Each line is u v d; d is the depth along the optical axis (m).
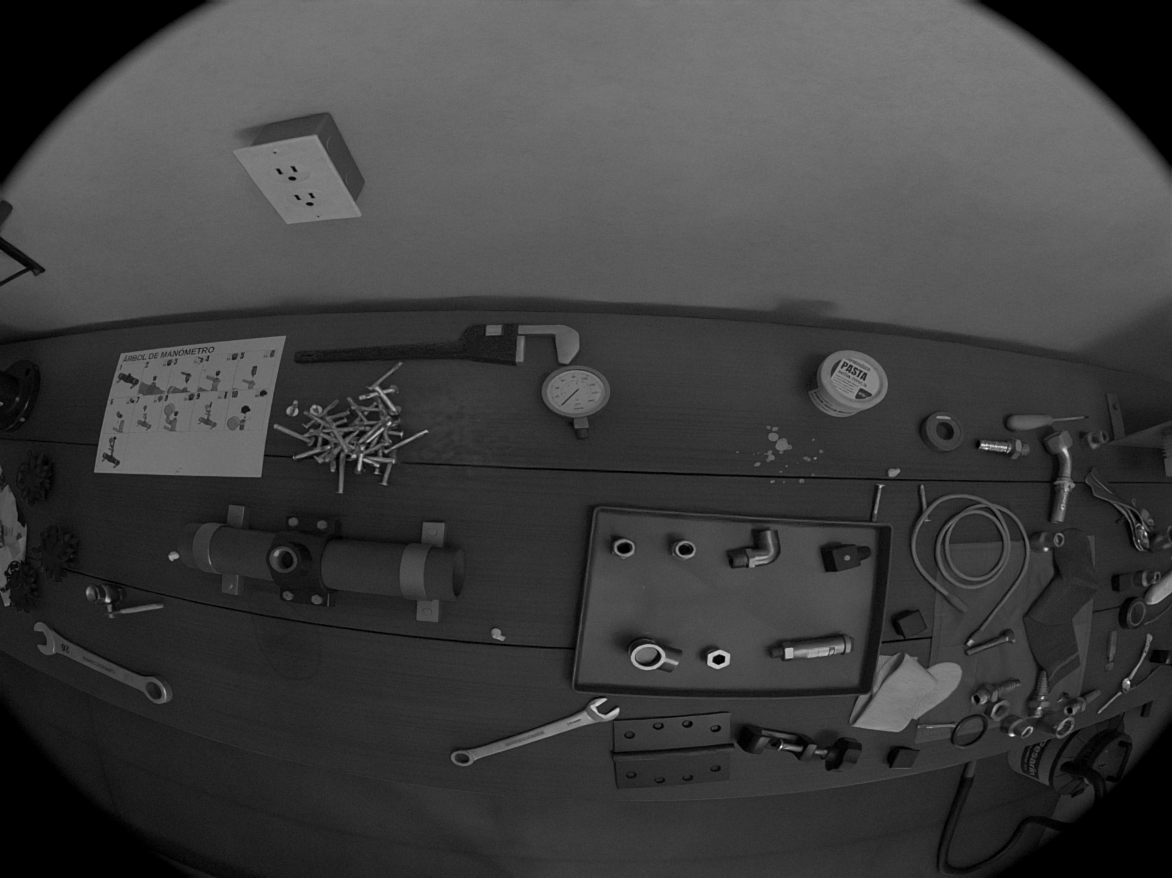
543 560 0.576
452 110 0.335
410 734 0.519
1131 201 0.301
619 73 0.296
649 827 1.187
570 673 0.543
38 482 0.555
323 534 0.521
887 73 0.257
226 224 0.463
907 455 0.607
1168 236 0.325
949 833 1.093
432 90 0.310
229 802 1.157
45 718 1.171
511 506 0.591
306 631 0.550
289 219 0.405
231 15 0.192
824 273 0.556
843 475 0.601
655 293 0.637
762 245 0.515
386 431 0.593
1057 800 1.112
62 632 0.529
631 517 0.585
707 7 0.224
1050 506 0.588
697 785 0.504
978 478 0.599
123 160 0.320
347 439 0.587
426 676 0.540
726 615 0.557
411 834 1.166
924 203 0.403
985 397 0.628
